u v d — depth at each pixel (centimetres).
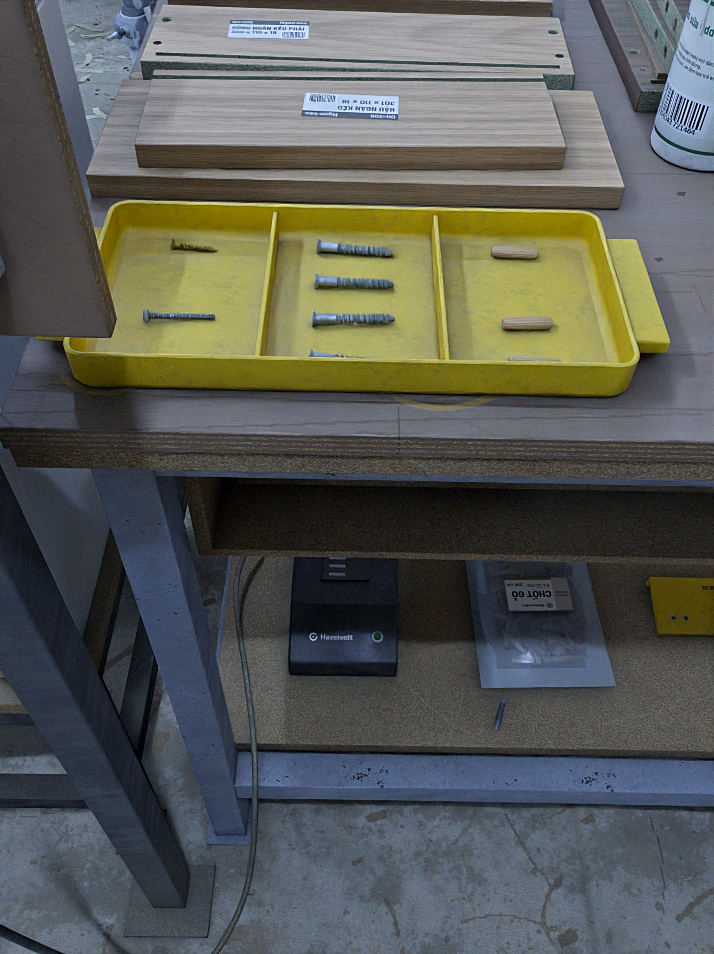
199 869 106.9
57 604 55.9
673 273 56.8
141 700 104.7
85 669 62.2
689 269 57.1
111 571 82.2
